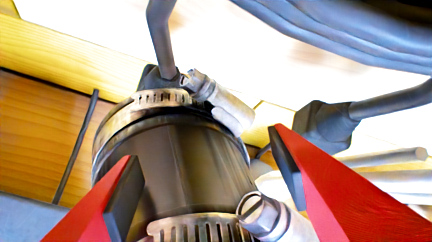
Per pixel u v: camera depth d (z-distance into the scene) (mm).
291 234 90
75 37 306
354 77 258
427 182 156
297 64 260
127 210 89
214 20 235
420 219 51
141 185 106
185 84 140
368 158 225
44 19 287
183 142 126
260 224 86
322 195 62
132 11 248
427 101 161
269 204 87
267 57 261
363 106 186
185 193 105
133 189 97
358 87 269
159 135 129
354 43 115
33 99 416
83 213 76
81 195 404
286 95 310
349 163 245
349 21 103
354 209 56
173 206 102
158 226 91
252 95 326
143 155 122
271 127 106
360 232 51
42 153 405
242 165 133
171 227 90
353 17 103
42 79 419
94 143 156
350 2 103
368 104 184
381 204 56
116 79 366
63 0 255
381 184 185
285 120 360
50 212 315
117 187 89
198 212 99
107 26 274
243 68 284
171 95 146
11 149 398
